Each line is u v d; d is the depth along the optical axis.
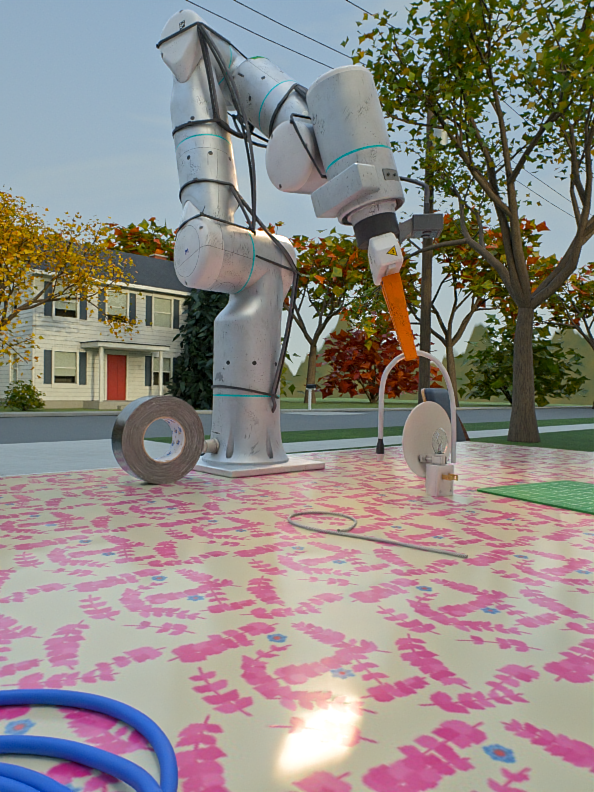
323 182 0.912
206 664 0.311
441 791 0.217
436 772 0.228
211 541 0.561
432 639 0.348
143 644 0.334
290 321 1.078
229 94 1.105
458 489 0.892
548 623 0.377
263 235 1.070
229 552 0.524
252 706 0.271
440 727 0.258
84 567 0.475
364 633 0.354
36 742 0.233
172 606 0.393
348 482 0.940
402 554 0.528
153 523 0.632
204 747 0.240
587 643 0.348
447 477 0.821
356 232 0.845
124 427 0.852
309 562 0.498
